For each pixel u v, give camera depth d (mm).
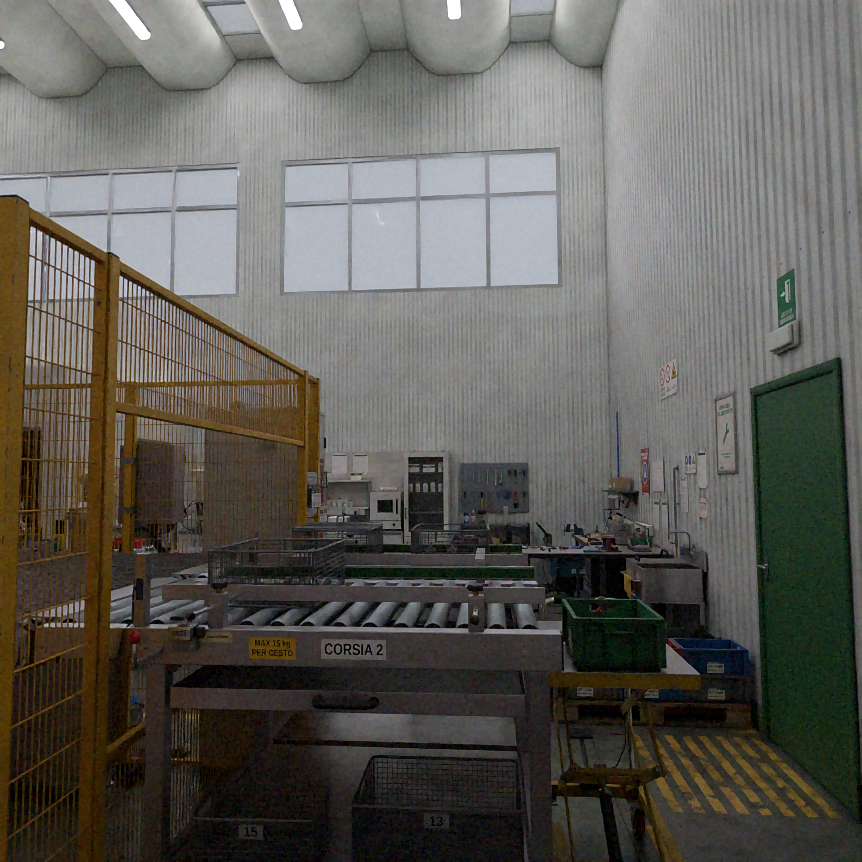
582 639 2331
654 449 6949
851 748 3164
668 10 6232
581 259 9626
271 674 1909
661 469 6628
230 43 9918
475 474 9521
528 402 9553
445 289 9786
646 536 6742
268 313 9975
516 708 1560
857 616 3137
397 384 9730
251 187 10134
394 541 8981
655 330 6823
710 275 5124
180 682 1692
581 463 9422
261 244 10059
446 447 9612
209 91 10308
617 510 8962
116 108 10418
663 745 4034
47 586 2245
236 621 1752
